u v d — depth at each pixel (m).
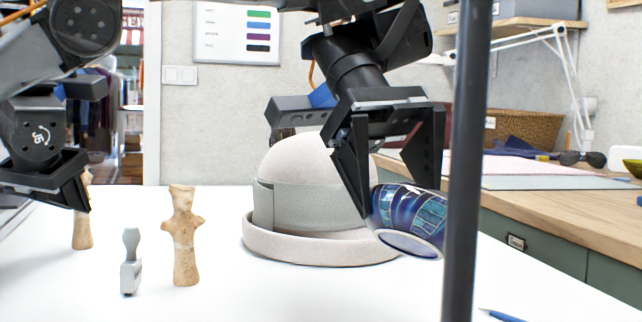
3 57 0.580
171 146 2.762
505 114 2.282
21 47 0.582
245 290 0.756
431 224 0.579
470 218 0.338
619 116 2.167
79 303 0.691
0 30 0.710
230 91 2.798
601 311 0.730
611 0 2.190
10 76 0.584
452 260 0.342
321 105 0.724
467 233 0.339
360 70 0.651
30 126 0.697
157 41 2.682
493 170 1.715
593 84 2.296
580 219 1.127
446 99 3.063
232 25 2.754
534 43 2.655
